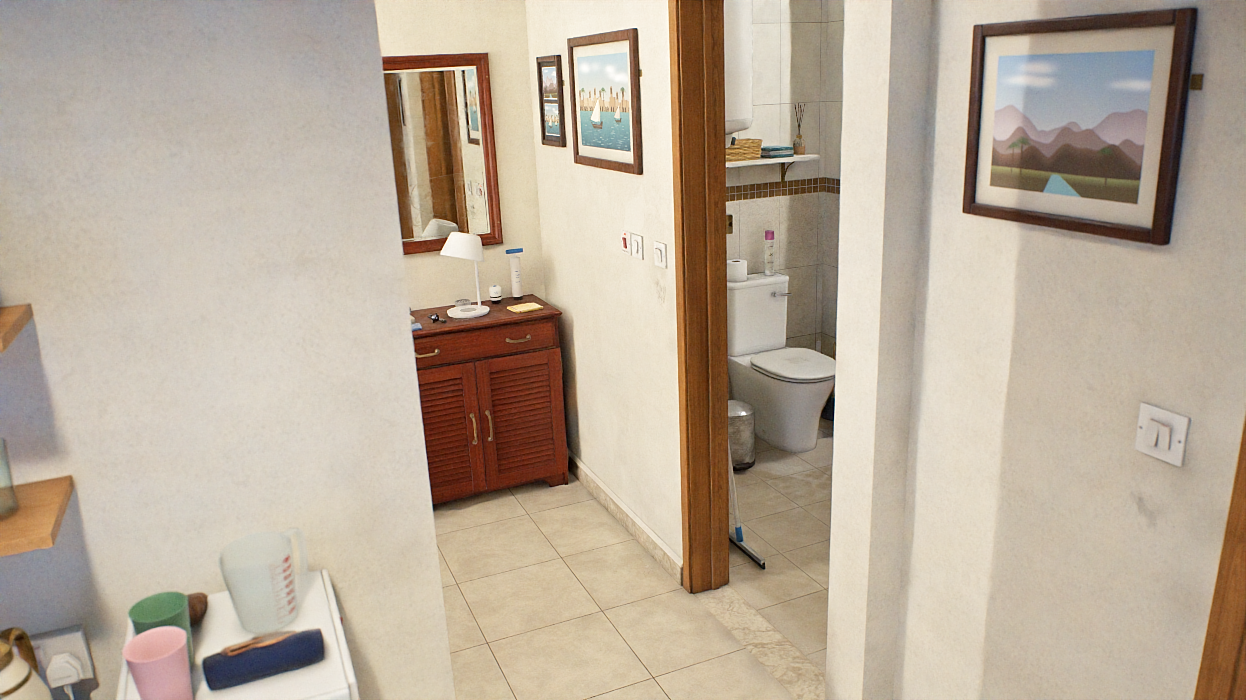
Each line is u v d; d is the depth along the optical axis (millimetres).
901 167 1877
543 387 4111
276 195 1403
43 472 1367
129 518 1435
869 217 1933
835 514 2229
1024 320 1714
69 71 1250
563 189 3948
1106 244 1523
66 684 1407
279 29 1346
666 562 3492
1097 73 1472
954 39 1762
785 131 4735
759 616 3193
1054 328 1651
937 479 2012
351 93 1410
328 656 1310
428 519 1647
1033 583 1794
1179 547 1481
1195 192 1363
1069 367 1634
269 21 1337
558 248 4131
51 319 1320
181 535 1475
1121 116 1444
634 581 3453
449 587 3466
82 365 1352
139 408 1400
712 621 3177
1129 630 1597
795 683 2832
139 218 1334
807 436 4507
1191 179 1366
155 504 1446
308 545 1567
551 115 3906
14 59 1220
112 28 1258
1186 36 1313
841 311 2078
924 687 2167
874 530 2112
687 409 3138
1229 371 1358
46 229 1288
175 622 1252
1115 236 1478
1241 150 1289
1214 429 1394
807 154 4701
